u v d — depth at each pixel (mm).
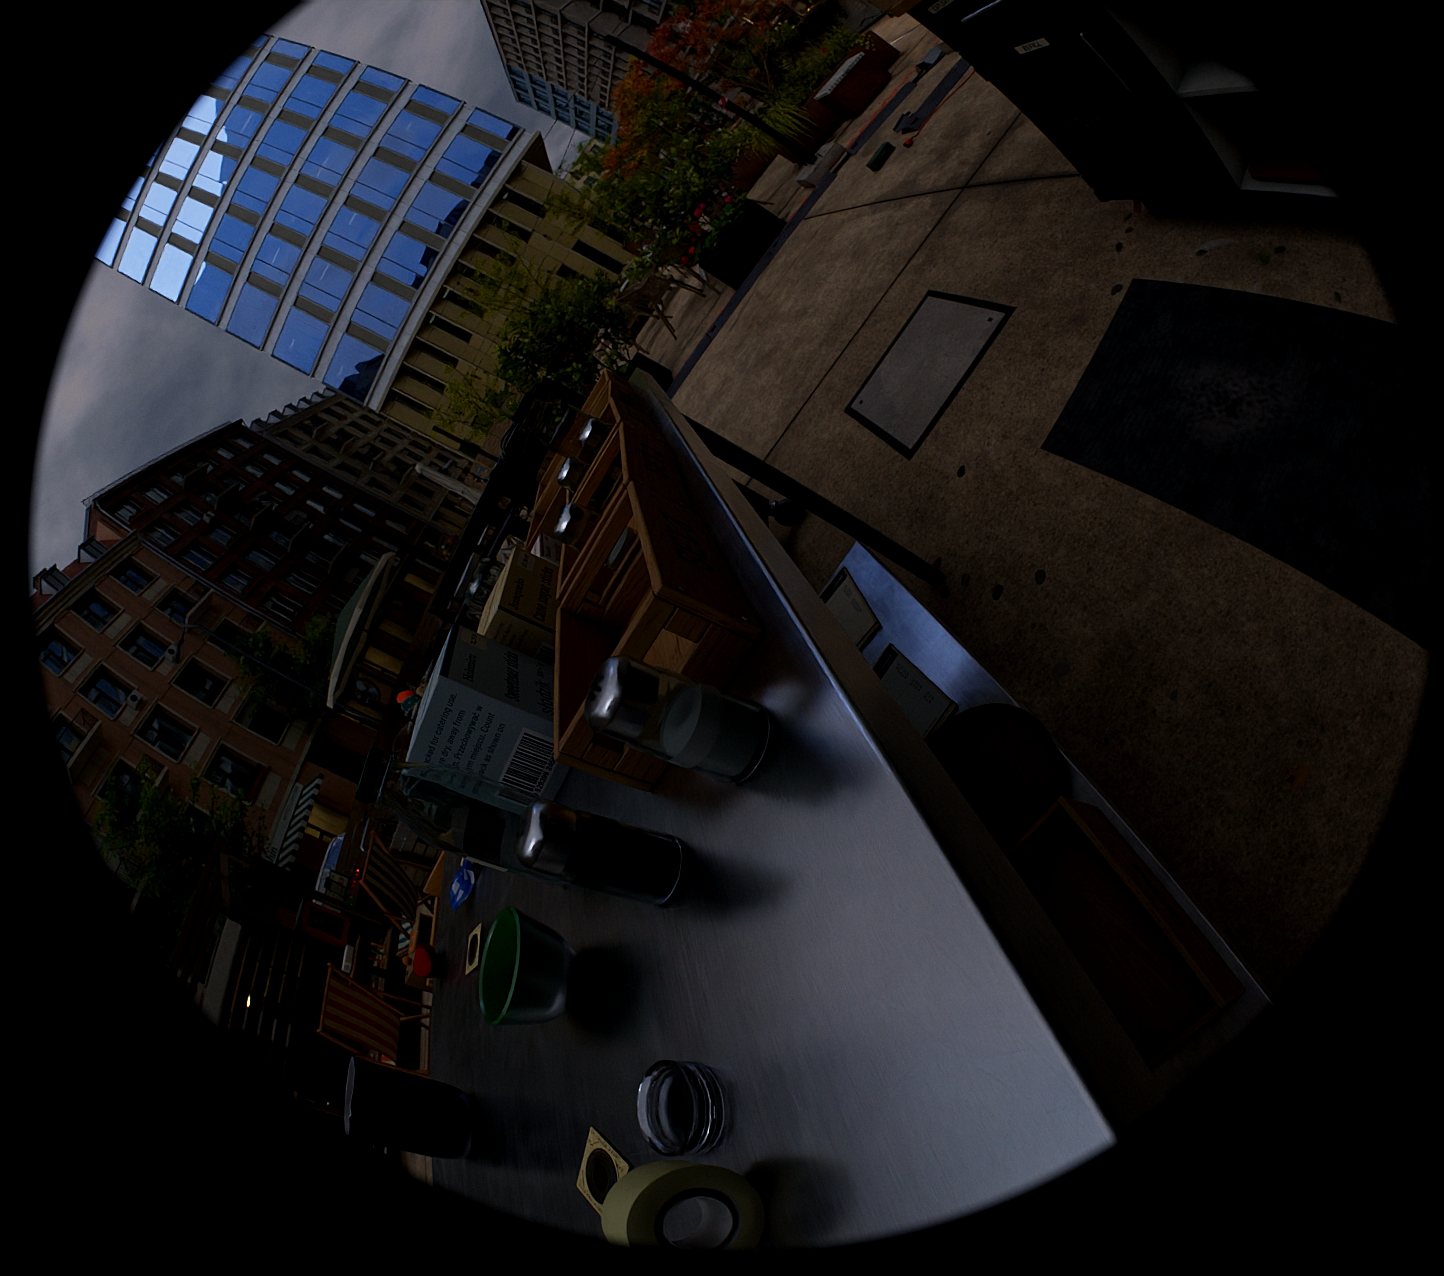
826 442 2466
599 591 565
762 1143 148
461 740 458
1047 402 1466
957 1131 104
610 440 651
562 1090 263
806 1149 134
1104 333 1356
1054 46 850
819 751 246
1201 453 988
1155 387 1149
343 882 5988
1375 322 624
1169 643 923
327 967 4729
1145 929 520
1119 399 1240
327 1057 3690
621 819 370
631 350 10148
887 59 4966
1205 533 932
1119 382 1254
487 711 460
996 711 906
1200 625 877
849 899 191
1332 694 592
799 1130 142
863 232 3234
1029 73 1001
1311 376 769
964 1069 117
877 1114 127
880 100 4573
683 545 387
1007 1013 120
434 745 451
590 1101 237
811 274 3671
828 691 260
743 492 2239
